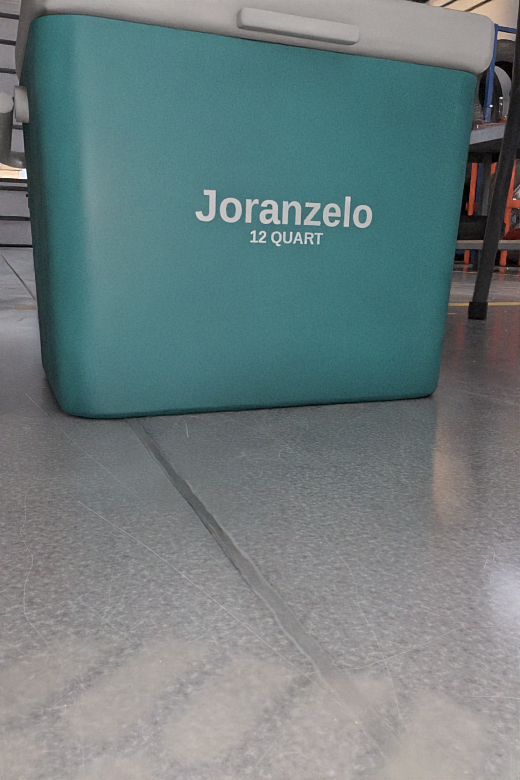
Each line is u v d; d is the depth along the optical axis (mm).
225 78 411
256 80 418
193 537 264
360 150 455
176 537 263
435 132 472
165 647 191
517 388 576
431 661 188
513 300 1691
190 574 234
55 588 222
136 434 405
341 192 457
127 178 404
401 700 171
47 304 464
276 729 160
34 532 265
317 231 457
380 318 491
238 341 455
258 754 152
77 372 427
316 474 341
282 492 315
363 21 434
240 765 148
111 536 263
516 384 593
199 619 206
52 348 457
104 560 243
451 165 484
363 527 277
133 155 402
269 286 454
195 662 185
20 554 246
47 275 441
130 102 395
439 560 250
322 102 437
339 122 445
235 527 274
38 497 301
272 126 429
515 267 6228
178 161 412
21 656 185
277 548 256
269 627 202
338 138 447
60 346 430
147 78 395
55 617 205
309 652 190
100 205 402
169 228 420
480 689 176
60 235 408
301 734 158
